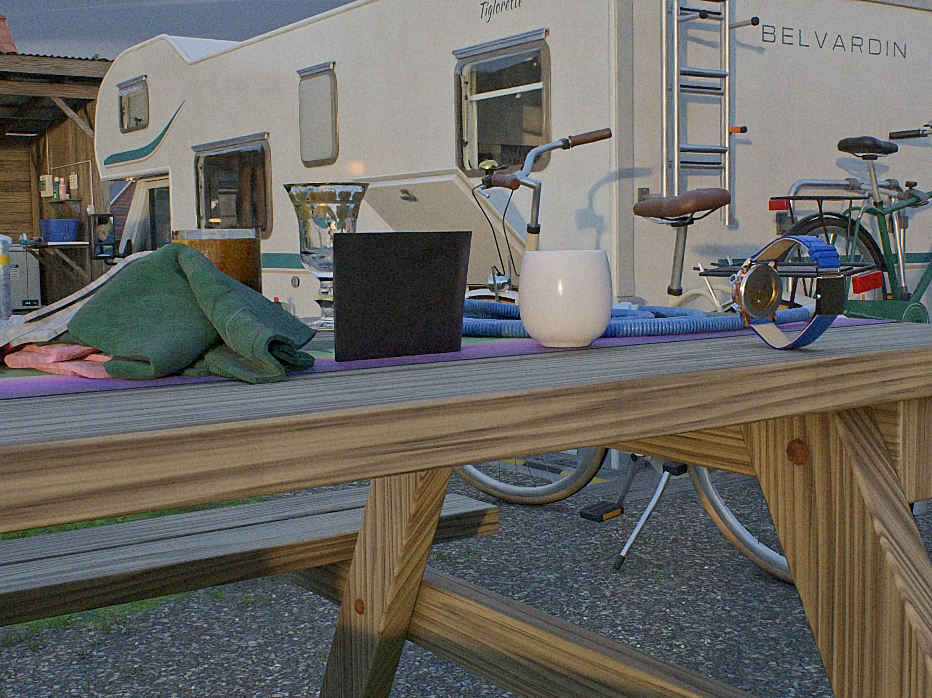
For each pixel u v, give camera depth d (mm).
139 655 2433
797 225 4260
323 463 605
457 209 4371
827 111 4889
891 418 911
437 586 1469
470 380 721
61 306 851
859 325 1112
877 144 4380
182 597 2829
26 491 522
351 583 1554
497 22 4770
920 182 5275
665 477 3043
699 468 3022
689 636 2490
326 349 950
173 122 7705
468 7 4928
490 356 870
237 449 578
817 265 838
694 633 2508
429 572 1529
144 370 748
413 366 817
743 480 4077
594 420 707
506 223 4312
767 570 2891
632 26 4258
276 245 6569
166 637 2542
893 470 907
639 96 4298
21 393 698
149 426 560
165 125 7825
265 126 6586
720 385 767
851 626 899
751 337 1002
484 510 1710
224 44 7868
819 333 865
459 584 1473
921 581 874
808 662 2327
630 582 2887
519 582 2904
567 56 4428
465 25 4954
